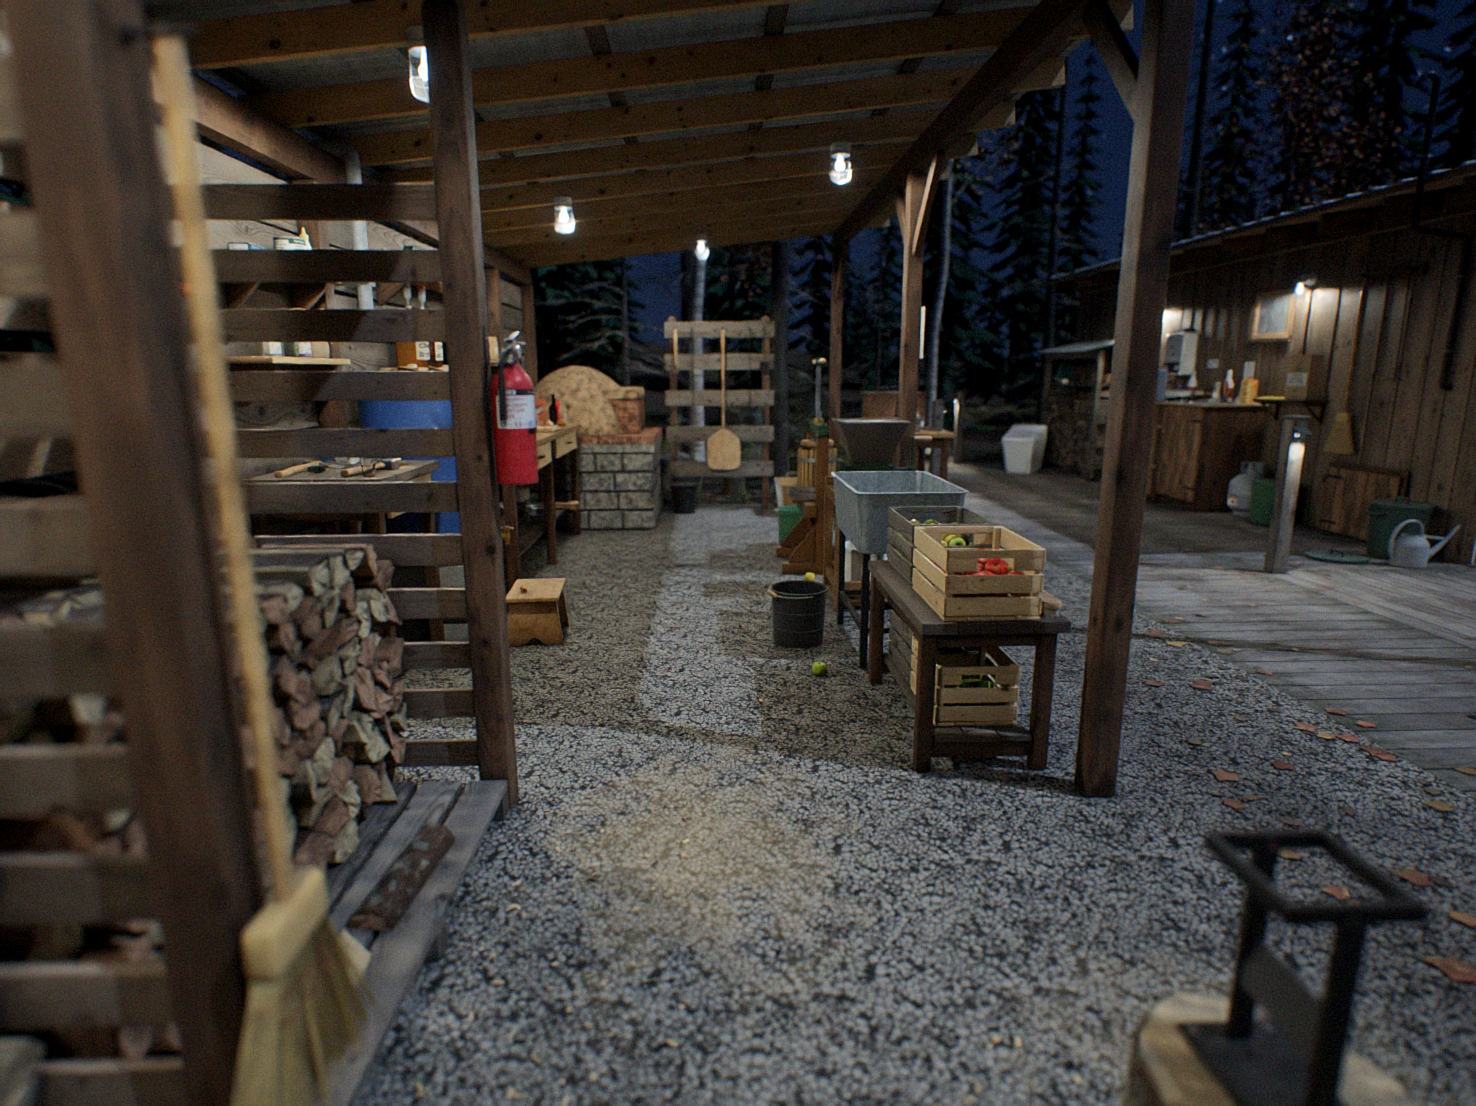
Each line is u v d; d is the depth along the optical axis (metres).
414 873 1.854
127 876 1.008
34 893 1.009
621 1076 1.478
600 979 1.714
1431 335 5.493
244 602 0.939
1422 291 5.568
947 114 3.766
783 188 5.418
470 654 2.283
